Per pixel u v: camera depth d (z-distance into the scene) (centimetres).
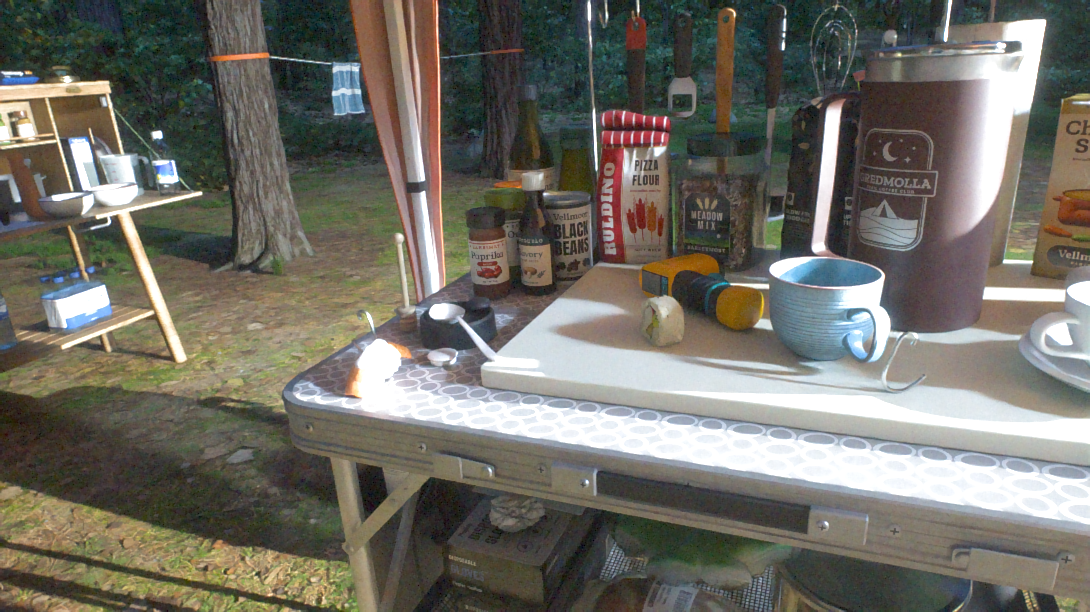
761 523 47.2
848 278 61.4
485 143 701.6
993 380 53.8
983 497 43.0
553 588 72.6
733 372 57.8
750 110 1317.1
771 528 46.9
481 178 709.3
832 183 73.8
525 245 83.7
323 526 173.5
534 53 2595.2
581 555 79.9
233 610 147.3
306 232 508.5
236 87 394.1
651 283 75.2
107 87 246.7
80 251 278.3
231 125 400.8
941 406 50.4
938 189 58.7
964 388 52.8
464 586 74.2
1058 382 52.9
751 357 60.4
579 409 57.0
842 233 78.1
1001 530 41.2
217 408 239.9
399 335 75.4
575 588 76.1
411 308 75.8
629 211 87.4
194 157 721.7
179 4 2219.8
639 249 89.3
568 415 56.1
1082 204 71.7
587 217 88.0
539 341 66.7
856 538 44.1
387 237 476.9
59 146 234.7
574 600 76.0
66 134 253.5
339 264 415.1
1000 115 56.9
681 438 51.8
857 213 65.2
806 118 76.9
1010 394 51.5
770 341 63.5
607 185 87.1
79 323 253.0
